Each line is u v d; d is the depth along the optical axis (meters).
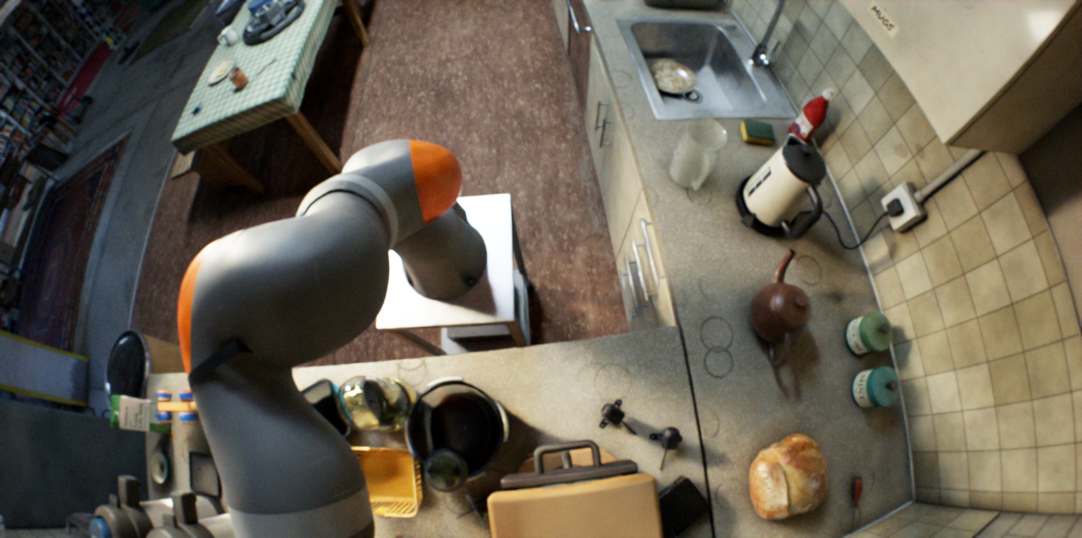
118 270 2.022
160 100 2.733
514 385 0.811
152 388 0.816
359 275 0.295
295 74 1.485
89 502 0.678
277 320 0.256
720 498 0.705
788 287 0.729
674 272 0.883
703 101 1.280
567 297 1.818
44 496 0.479
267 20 1.580
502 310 0.973
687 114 1.043
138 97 2.865
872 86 0.709
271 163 2.212
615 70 1.116
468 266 0.943
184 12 3.573
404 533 0.704
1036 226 0.336
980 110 0.270
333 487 0.258
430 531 0.706
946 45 0.288
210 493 0.707
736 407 0.771
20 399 1.605
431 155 0.615
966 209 0.510
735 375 0.795
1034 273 0.350
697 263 0.888
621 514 0.411
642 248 1.237
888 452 0.694
